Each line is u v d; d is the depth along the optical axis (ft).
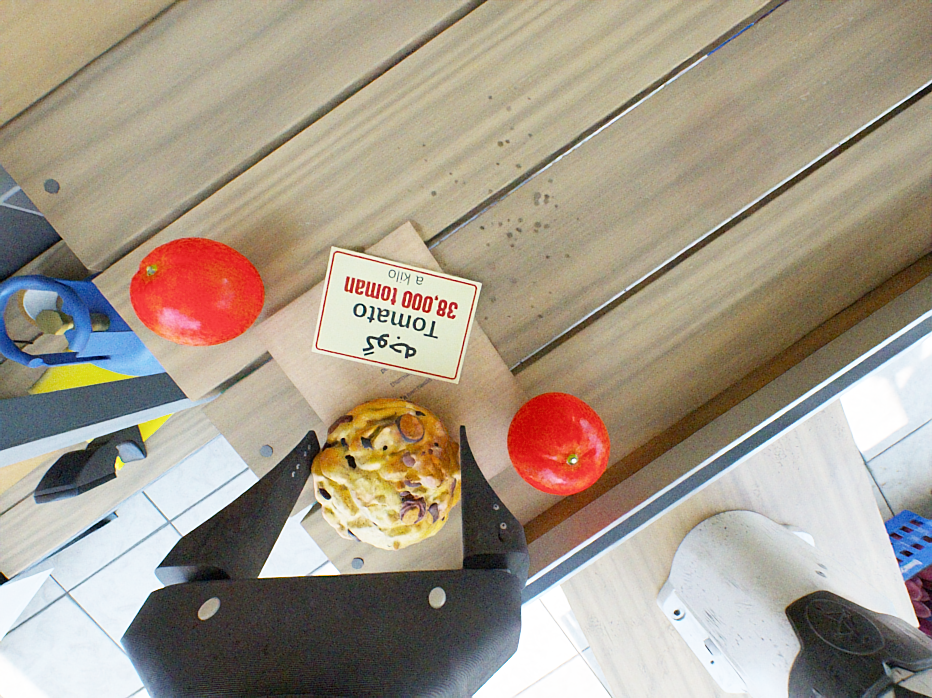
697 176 0.660
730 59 0.640
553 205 0.651
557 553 0.596
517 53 0.619
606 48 0.627
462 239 0.649
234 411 0.661
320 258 0.639
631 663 1.127
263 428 0.667
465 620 0.308
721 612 0.922
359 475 0.559
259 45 0.595
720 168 0.661
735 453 0.597
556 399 0.561
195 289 0.474
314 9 0.594
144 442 2.270
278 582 0.340
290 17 0.593
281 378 0.659
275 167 0.618
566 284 0.669
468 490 0.465
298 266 0.638
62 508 2.288
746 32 0.637
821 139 0.666
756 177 0.667
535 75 0.625
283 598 0.326
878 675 0.645
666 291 0.683
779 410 0.577
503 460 0.684
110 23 0.546
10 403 0.651
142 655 0.291
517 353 0.679
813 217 0.683
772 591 0.854
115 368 1.725
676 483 0.580
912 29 0.653
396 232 0.626
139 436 2.240
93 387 0.803
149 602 0.331
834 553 1.124
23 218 1.971
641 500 0.586
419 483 0.569
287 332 0.634
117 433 2.115
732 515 1.067
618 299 0.720
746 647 0.845
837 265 0.696
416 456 0.565
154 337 0.638
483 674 0.318
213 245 0.518
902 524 3.374
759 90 0.649
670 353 0.697
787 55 0.645
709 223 0.671
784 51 0.644
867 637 0.695
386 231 0.640
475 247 0.652
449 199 0.640
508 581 0.346
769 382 0.657
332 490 0.576
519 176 0.650
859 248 0.695
